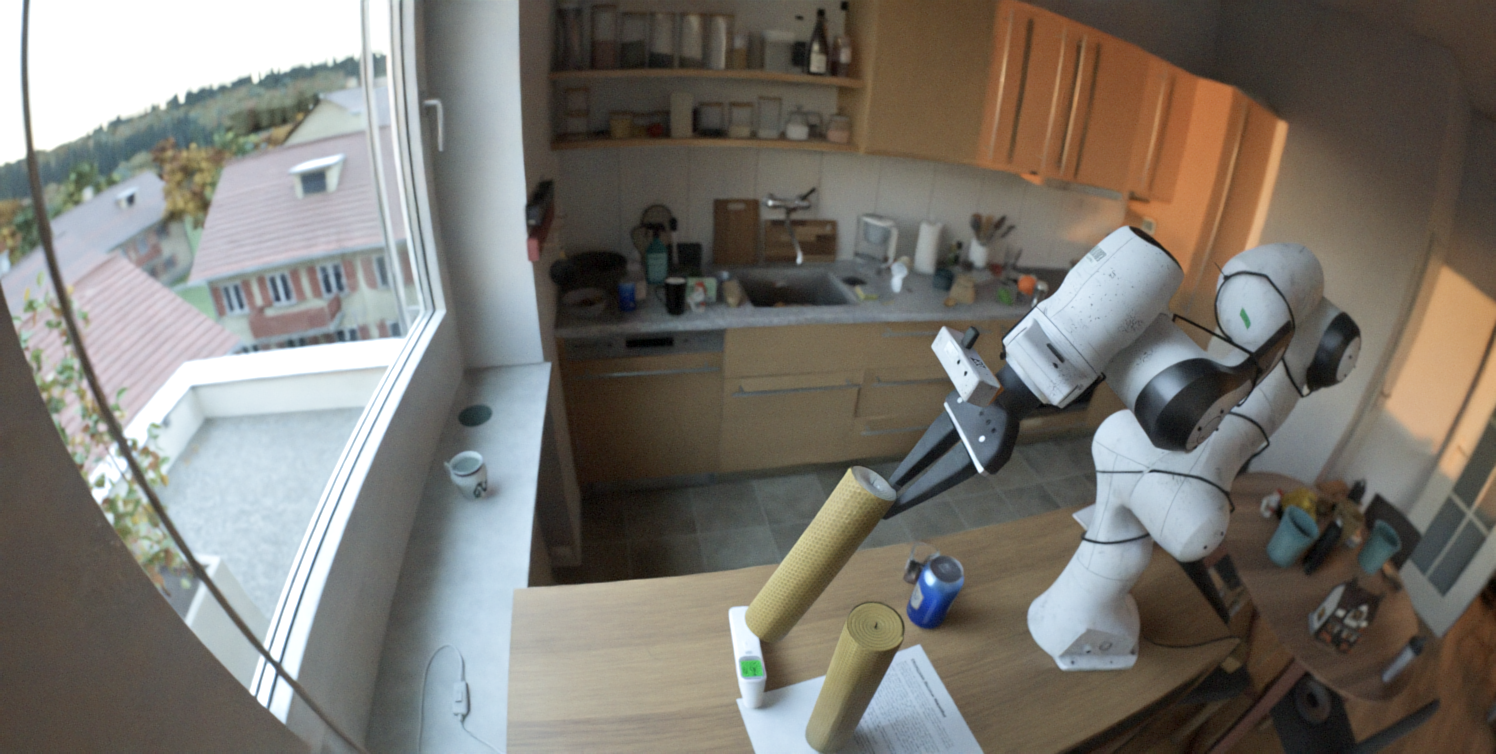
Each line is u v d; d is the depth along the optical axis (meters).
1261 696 1.077
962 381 0.452
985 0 1.778
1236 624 1.829
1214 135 2.082
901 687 0.729
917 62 1.900
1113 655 0.734
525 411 1.430
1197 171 2.258
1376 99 1.280
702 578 0.892
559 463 1.861
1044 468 2.818
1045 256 2.932
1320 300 0.469
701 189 2.376
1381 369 1.686
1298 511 1.220
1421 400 1.711
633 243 2.408
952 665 0.758
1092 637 0.716
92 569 0.113
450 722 0.718
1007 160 2.199
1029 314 0.474
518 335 1.576
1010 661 0.758
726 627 0.814
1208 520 0.511
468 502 1.136
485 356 1.588
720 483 2.633
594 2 1.842
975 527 2.443
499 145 1.273
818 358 2.272
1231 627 1.821
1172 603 0.823
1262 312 0.420
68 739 0.065
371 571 0.827
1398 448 1.905
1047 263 2.962
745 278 2.518
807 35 2.080
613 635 0.786
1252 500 1.488
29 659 0.060
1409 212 1.272
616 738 0.646
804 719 0.687
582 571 2.137
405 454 1.066
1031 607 0.837
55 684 0.070
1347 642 0.868
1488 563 0.967
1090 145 2.218
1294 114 1.882
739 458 2.480
